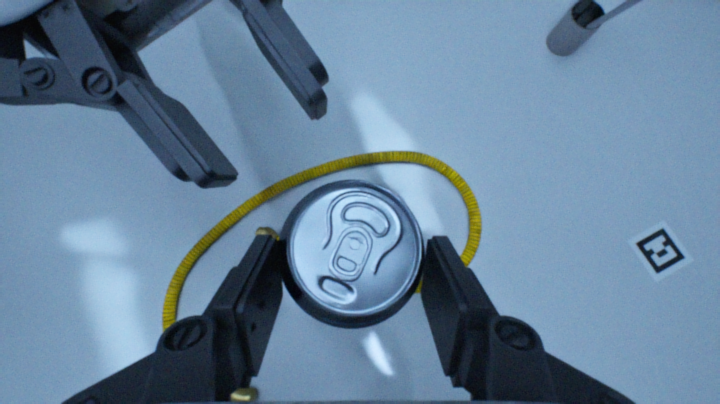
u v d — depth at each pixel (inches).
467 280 3.34
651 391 11.11
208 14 14.94
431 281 4.14
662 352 11.34
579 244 12.20
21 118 14.20
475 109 13.48
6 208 13.36
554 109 13.34
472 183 12.84
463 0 14.58
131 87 3.56
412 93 13.73
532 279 12.01
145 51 14.66
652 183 12.57
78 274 12.69
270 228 12.42
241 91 14.06
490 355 2.56
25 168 13.70
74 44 3.54
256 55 14.40
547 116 13.29
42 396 11.82
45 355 12.11
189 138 3.84
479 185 12.81
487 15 14.37
